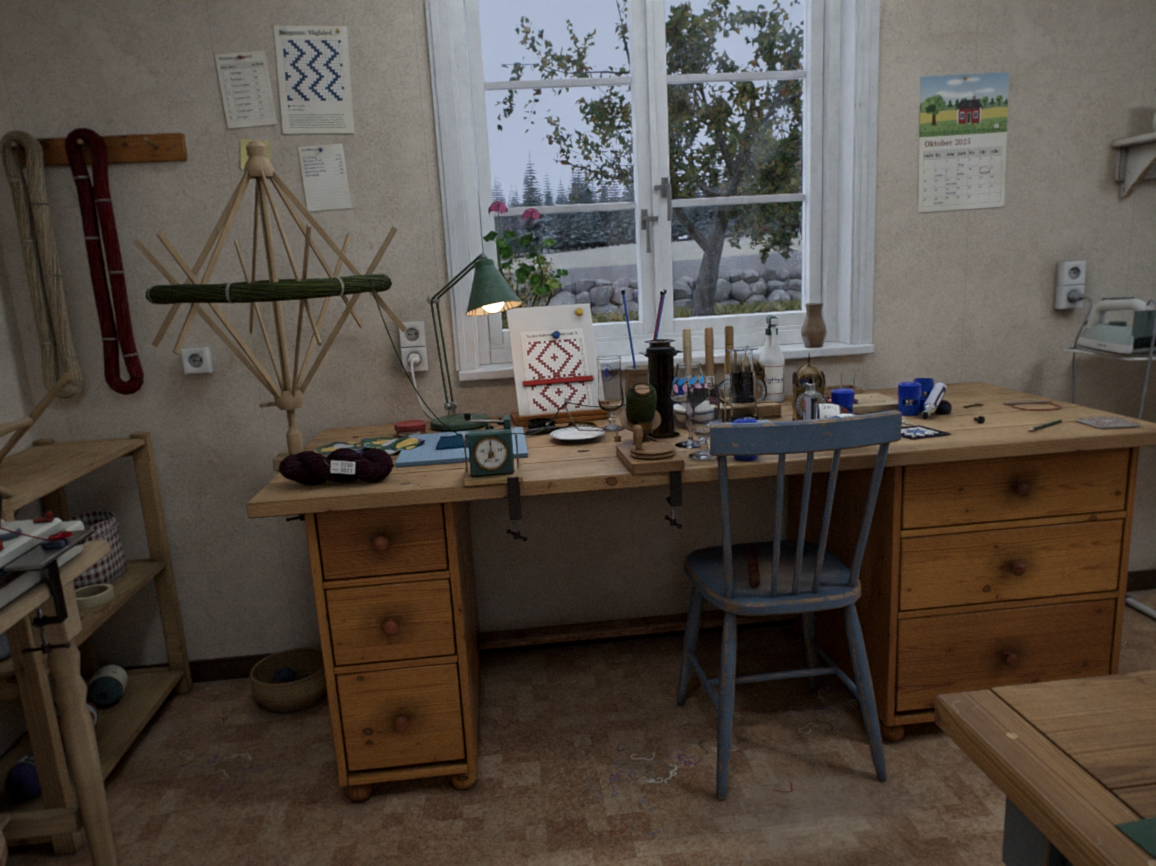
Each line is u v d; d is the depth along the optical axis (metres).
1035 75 2.328
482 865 1.627
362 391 2.319
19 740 2.048
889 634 1.868
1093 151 2.391
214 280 2.217
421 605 1.738
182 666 2.356
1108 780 0.614
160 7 2.068
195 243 2.193
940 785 1.790
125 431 2.276
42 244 2.082
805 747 1.953
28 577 1.290
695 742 1.998
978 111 2.331
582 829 1.714
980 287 2.442
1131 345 2.115
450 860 1.646
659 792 1.819
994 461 1.804
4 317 2.133
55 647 1.354
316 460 1.660
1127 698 0.720
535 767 1.934
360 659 1.749
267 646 2.447
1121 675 0.758
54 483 1.758
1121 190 2.414
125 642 2.400
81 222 2.153
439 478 1.688
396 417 2.344
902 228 2.381
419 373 2.325
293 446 1.838
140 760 2.053
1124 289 2.490
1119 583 1.902
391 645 1.749
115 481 2.301
